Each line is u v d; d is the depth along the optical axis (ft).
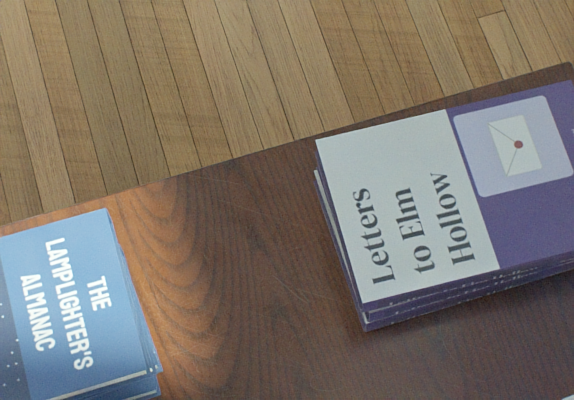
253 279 3.052
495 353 2.969
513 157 2.879
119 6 6.210
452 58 6.072
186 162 5.843
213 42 6.121
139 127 5.923
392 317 2.917
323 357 2.967
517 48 6.096
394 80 6.023
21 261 2.611
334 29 6.146
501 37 6.124
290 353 2.972
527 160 2.876
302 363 2.961
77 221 2.649
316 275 3.055
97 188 5.792
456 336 2.987
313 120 5.935
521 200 2.833
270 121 5.932
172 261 3.073
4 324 2.553
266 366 2.959
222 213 3.127
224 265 3.068
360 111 5.952
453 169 2.867
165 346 2.981
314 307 3.020
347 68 6.052
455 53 6.084
